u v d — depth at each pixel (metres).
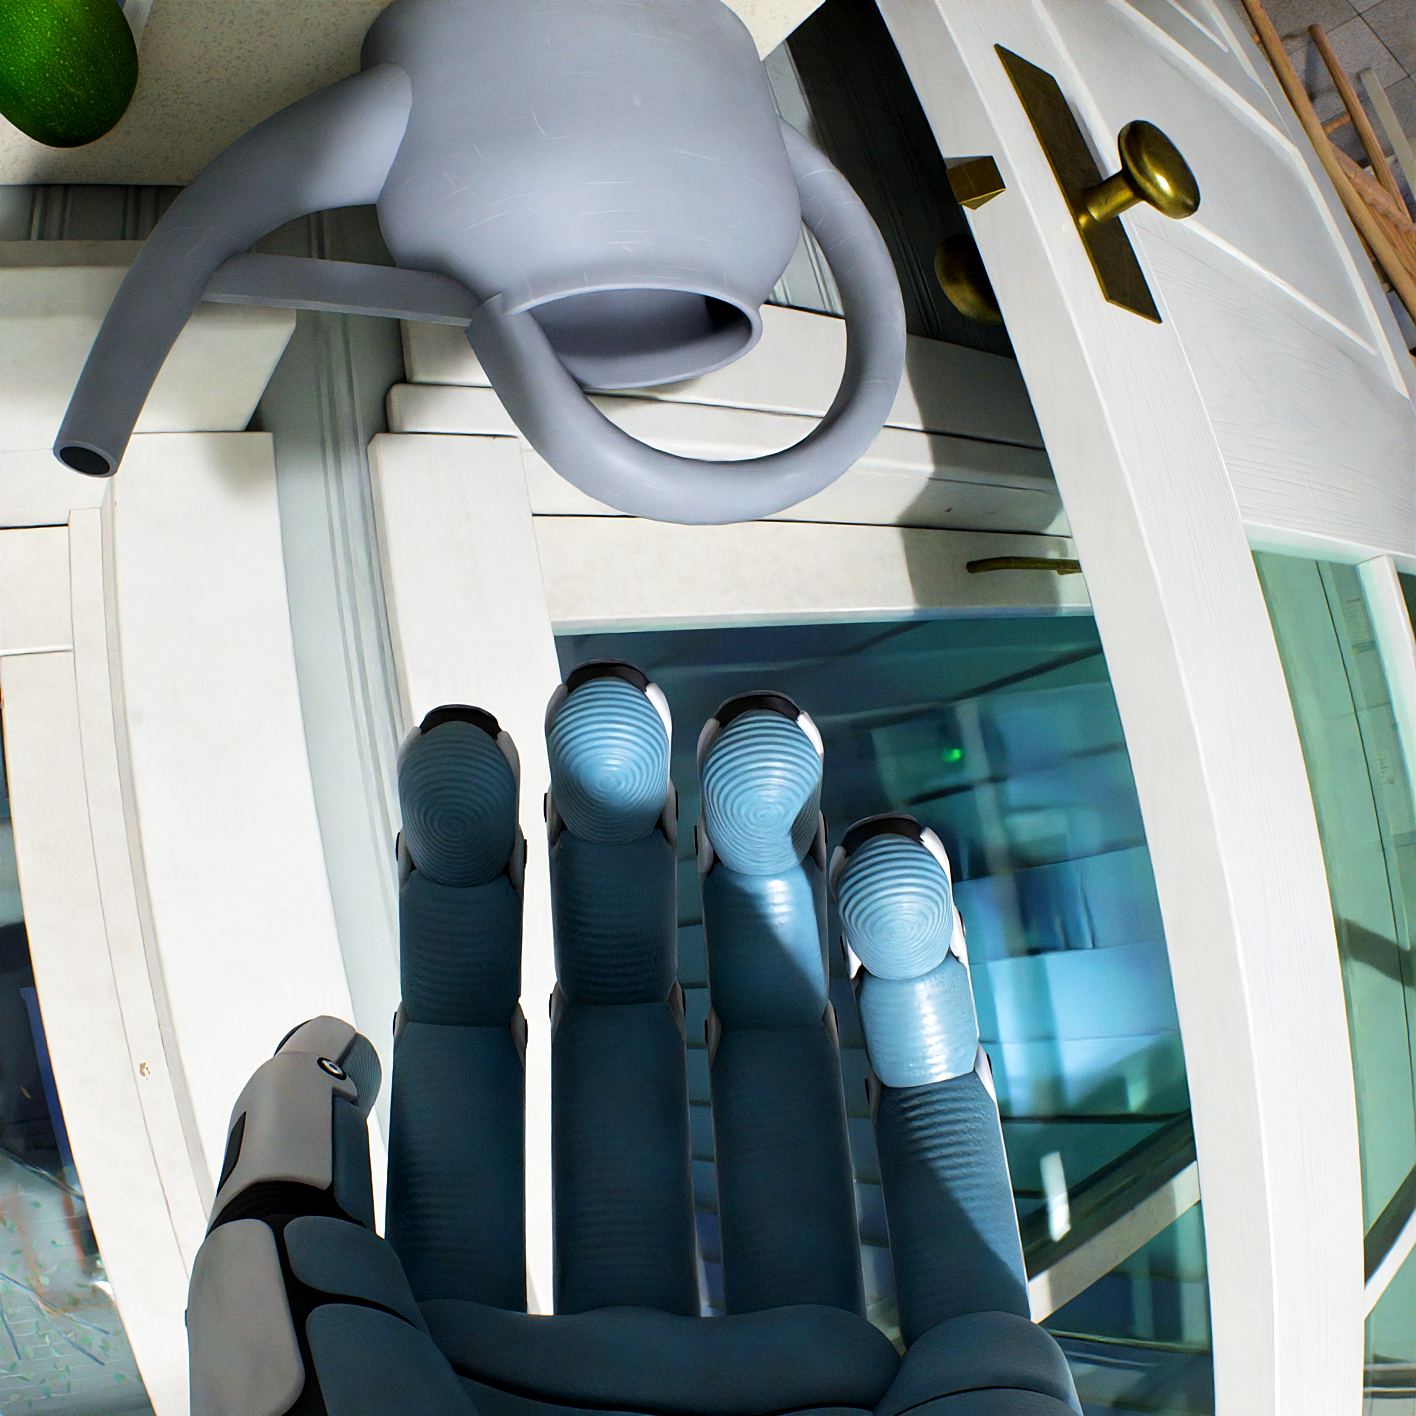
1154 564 0.408
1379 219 1.332
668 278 0.315
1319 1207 0.395
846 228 0.397
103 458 0.254
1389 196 1.422
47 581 0.384
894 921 0.106
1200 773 0.397
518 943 0.136
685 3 0.328
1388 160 1.618
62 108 0.254
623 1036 0.135
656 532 0.560
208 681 0.342
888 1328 0.563
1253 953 0.390
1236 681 0.430
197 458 0.355
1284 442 0.554
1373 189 1.313
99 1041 0.357
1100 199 0.460
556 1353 0.096
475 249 0.307
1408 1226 0.475
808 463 0.351
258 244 0.400
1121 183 0.449
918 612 0.667
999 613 0.724
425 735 0.118
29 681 0.373
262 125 0.288
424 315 0.312
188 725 0.334
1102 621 0.429
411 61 0.304
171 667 0.335
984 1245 0.108
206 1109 0.306
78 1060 0.350
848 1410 0.089
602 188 0.302
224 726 0.341
